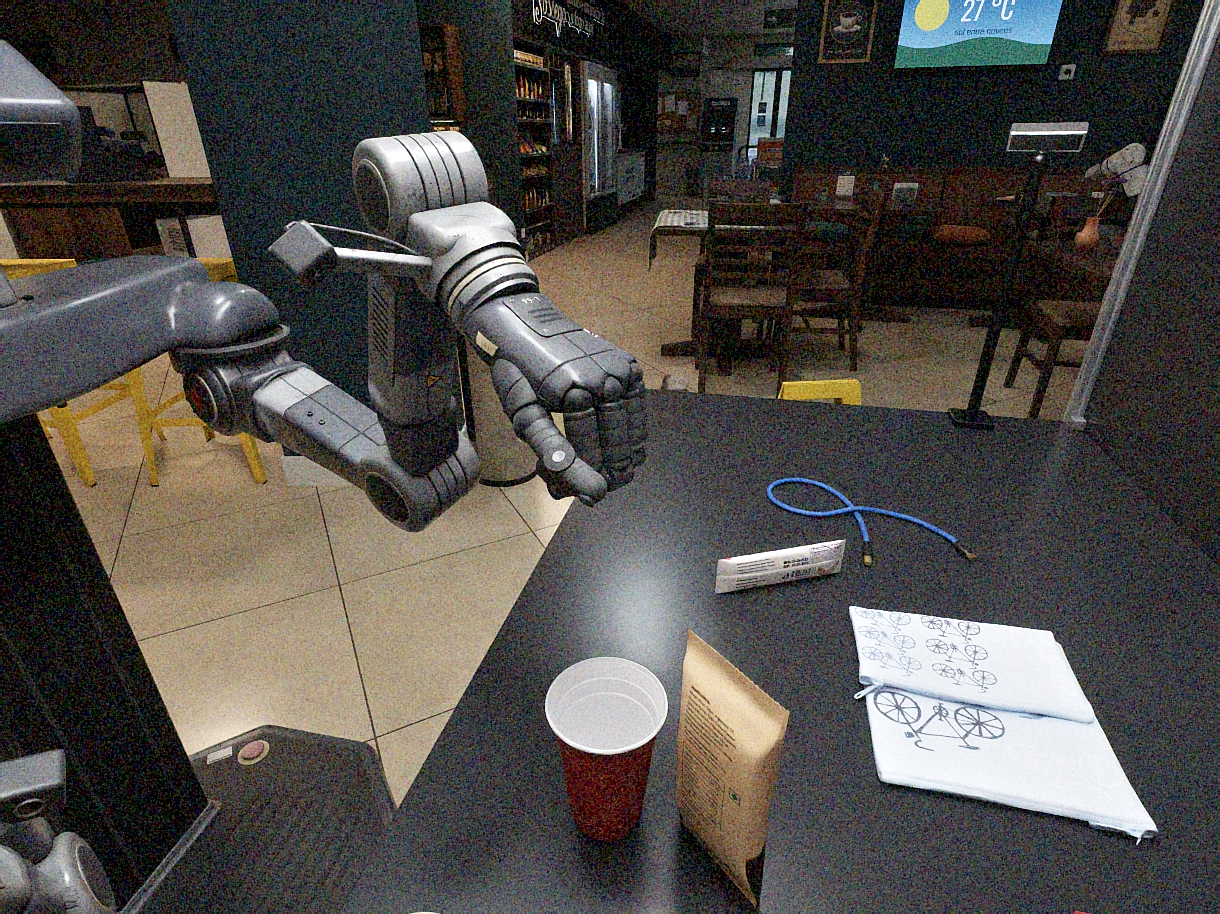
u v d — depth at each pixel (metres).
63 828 0.760
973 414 1.070
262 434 0.719
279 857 0.920
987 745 0.506
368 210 0.409
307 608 1.783
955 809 0.468
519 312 0.370
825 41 4.503
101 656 0.782
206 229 5.516
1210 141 0.815
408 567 1.947
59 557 0.722
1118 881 0.422
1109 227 2.494
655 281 5.635
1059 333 2.709
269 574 1.921
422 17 5.580
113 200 1.948
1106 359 1.007
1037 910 0.407
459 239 0.379
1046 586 0.695
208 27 1.763
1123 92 4.230
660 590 0.693
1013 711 0.537
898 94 4.538
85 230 4.314
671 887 0.421
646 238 7.905
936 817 0.463
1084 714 0.522
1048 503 0.849
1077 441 1.016
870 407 1.146
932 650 0.592
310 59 1.795
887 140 4.675
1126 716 0.541
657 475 0.925
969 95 4.440
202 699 1.498
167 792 0.896
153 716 0.863
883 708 0.539
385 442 0.619
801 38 4.537
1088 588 0.691
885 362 3.631
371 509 2.250
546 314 0.377
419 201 0.392
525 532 2.114
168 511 2.247
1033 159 0.900
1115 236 2.312
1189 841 0.446
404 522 0.627
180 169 5.060
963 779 0.476
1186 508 0.790
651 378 3.423
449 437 0.602
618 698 0.461
